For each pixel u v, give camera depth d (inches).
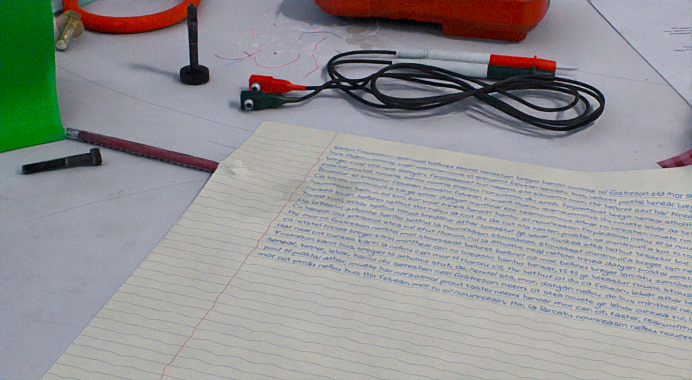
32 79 25.55
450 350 19.44
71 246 21.88
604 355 19.44
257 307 20.33
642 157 25.59
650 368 19.17
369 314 20.25
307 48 30.27
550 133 26.47
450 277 21.30
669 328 20.14
